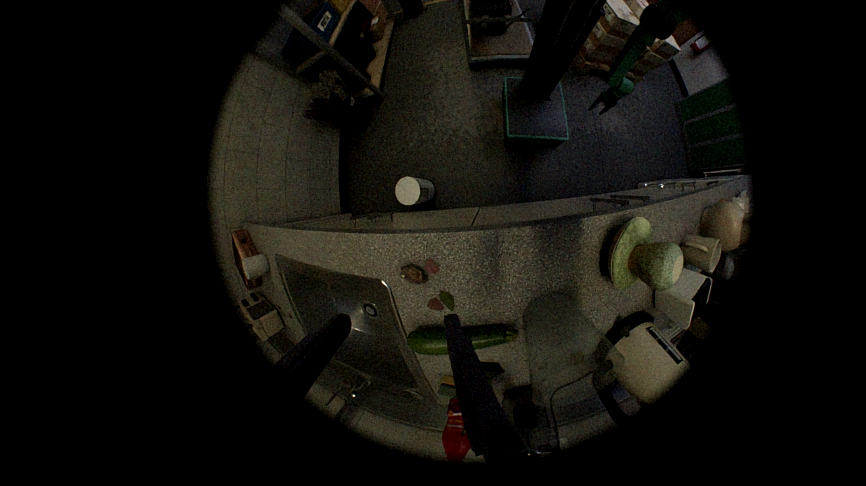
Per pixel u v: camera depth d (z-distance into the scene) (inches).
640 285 8.72
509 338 7.96
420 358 9.46
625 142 43.20
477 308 9.28
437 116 45.82
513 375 9.11
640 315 7.97
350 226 20.73
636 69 35.06
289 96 21.53
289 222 23.87
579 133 44.02
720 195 7.97
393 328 9.45
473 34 38.95
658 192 23.18
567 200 33.20
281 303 10.49
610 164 43.50
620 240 7.13
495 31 36.76
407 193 34.80
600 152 43.69
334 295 16.88
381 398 8.53
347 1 19.22
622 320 8.61
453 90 45.69
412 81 46.32
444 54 45.95
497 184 45.00
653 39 8.21
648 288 8.66
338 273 9.64
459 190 45.42
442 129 45.73
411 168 46.05
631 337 6.85
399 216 31.26
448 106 45.71
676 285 6.37
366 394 8.36
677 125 41.50
